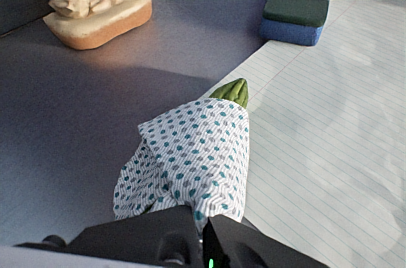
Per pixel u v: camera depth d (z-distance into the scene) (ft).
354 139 0.669
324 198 0.583
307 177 0.613
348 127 0.691
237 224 0.320
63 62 0.891
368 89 0.767
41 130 0.725
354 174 0.613
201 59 0.875
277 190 0.597
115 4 0.896
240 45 0.911
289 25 0.844
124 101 0.777
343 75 0.804
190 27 0.984
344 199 0.580
